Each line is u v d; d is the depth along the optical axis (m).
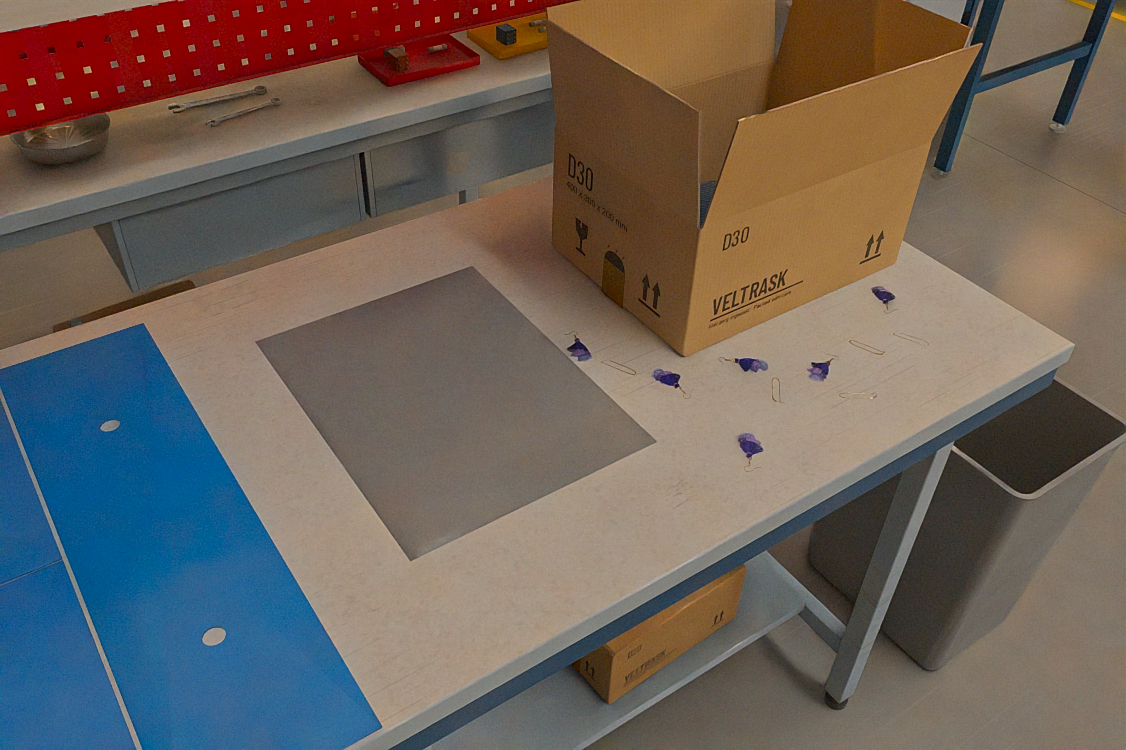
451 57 1.942
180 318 1.305
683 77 1.415
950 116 3.338
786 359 1.276
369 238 1.460
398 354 1.261
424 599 0.980
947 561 1.791
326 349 1.265
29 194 1.526
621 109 1.168
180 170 1.595
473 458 1.127
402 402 1.194
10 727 0.863
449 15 1.725
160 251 1.738
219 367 1.234
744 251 1.216
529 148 2.083
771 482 1.112
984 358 1.288
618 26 1.321
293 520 1.052
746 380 1.243
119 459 1.107
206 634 0.943
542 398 1.206
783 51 1.482
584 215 1.345
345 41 1.642
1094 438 1.778
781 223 1.228
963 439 2.024
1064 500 1.733
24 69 1.392
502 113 1.992
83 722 0.869
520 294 1.366
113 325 1.290
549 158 2.130
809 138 1.135
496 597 0.984
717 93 1.469
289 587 0.983
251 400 1.190
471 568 1.010
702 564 1.045
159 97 1.515
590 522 1.061
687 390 1.225
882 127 1.214
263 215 1.814
